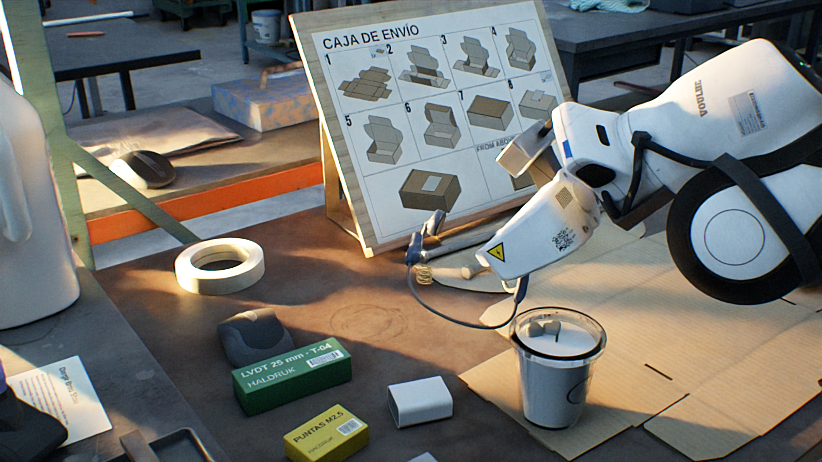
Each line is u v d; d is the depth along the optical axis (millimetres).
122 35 2683
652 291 947
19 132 715
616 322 885
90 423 644
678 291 947
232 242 1027
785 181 489
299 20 1015
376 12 1082
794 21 4899
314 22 1027
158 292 956
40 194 747
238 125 1364
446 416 733
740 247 497
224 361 825
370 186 1034
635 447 702
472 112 1146
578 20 2739
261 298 942
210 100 1505
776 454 693
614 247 1055
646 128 613
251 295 949
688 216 520
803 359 818
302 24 1017
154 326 887
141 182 1091
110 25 2846
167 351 842
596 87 4713
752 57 566
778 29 5184
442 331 875
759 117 564
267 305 927
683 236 524
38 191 744
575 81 2520
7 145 674
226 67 5204
